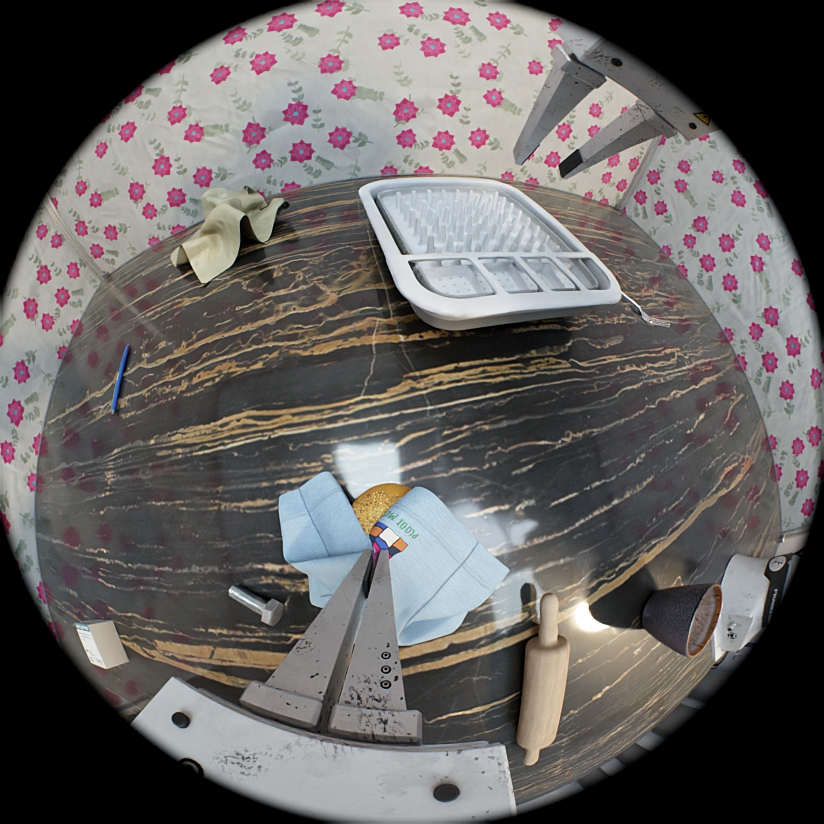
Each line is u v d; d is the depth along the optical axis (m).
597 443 0.245
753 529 0.174
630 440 0.247
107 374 0.261
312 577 0.174
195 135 0.236
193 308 0.309
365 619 0.091
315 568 0.165
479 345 0.286
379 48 0.180
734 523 0.189
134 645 0.116
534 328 0.302
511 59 0.195
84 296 0.328
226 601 0.170
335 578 0.169
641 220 0.532
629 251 0.443
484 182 0.360
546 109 0.078
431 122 0.374
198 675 0.125
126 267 0.397
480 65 0.224
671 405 0.269
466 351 0.282
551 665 0.126
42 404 0.208
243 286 0.323
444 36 0.154
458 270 0.270
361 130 0.372
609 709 0.109
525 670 0.141
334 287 0.317
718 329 0.378
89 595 0.123
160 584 0.163
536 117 0.090
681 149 0.220
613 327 0.317
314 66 0.195
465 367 0.274
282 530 0.190
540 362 0.281
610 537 0.204
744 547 0.165
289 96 0.248
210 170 0.335
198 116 0.197
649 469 0.232
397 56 0.205
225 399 0.251
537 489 0.226
